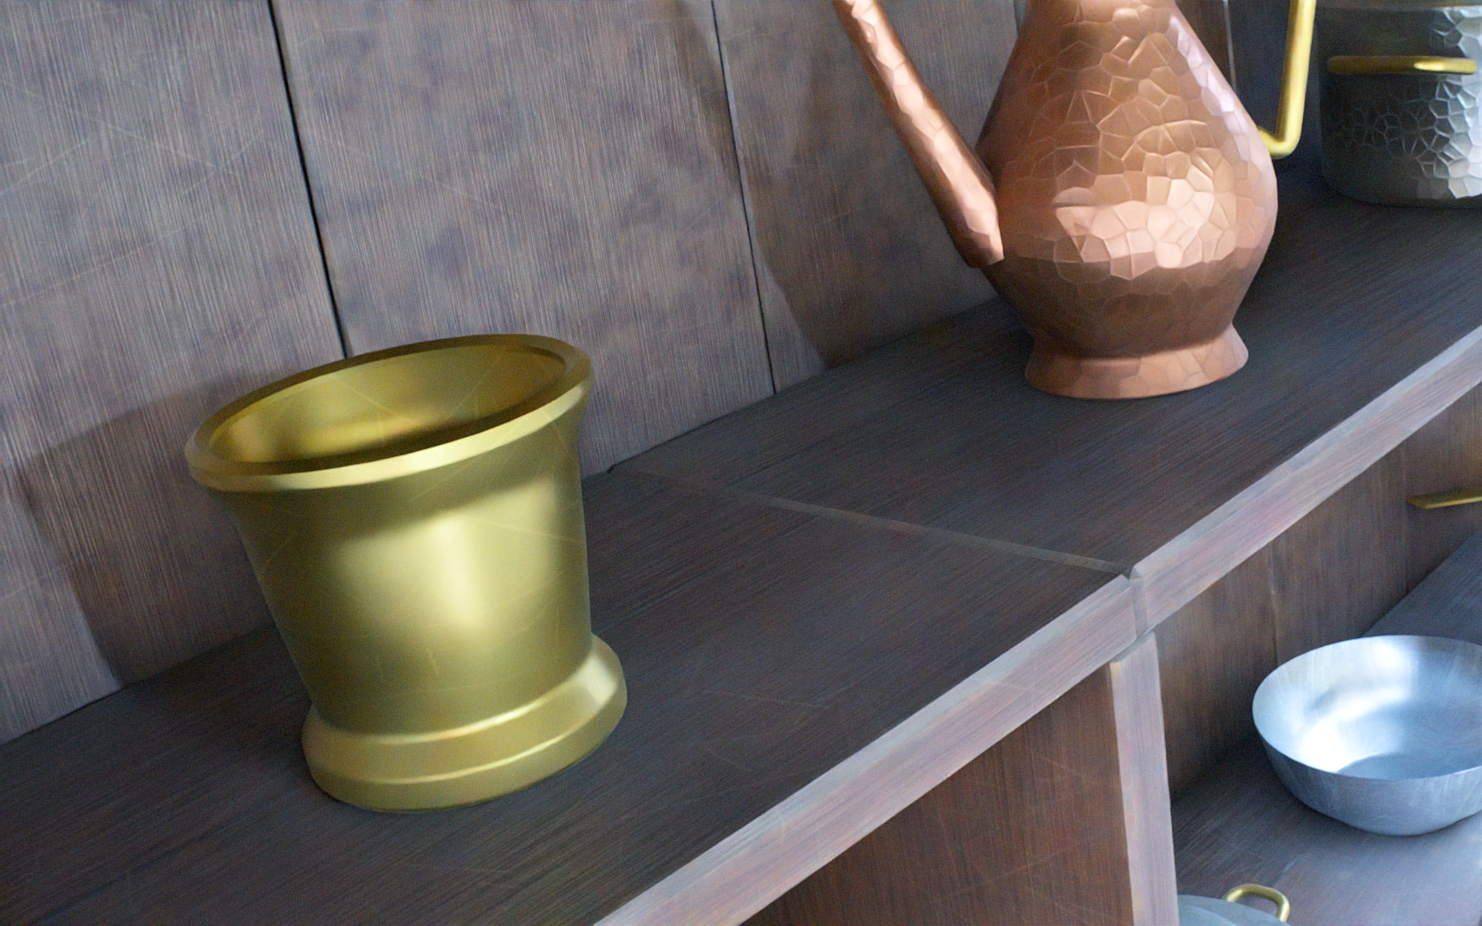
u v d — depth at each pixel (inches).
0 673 18.13
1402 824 33.77
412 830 15.40
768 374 26.88
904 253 28.91
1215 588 38.08
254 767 16.96
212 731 17.88
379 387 17.54
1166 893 20.37
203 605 20.05
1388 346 25.14
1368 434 22.72
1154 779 19.79
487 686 15.58
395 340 21.71
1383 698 38.62
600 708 16.45
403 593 14.91
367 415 17.44
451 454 14.40
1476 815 35.40
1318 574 41.83
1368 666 38.69
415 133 21.51
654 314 24.97
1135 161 22.75
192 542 19.85
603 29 23.57
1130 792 19.46
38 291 17.99
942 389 25.97
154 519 19.43
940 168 23.29
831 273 27.65
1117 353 24.24
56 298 18.17
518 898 14.11
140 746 17.72
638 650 18.55
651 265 24.81
